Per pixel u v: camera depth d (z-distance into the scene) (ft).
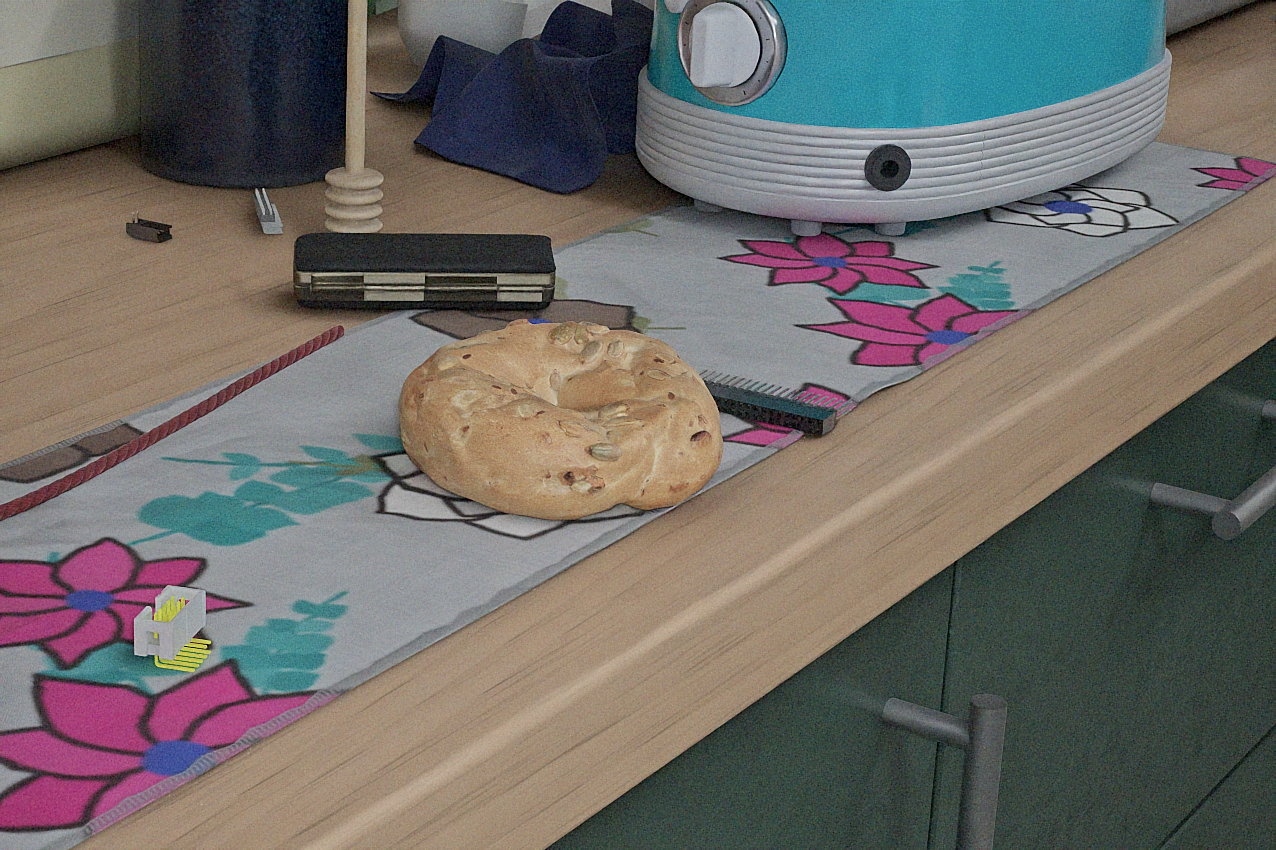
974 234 3.275
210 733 1.932
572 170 3.428
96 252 3.045
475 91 3.531
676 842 2.544
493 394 2.347
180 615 2.010
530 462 2.299
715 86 3.160
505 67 3.515
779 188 3.148
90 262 3.008
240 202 3.270
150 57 3.313
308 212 3.242
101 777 1.862
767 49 3.102
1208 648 3.876
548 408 2.332
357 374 2.681
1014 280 3.100
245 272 3.001
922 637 2.950
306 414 2.565
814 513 2.401
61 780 1.855
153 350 2.734
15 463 2.414
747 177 3.160
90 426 2.520
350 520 2.322
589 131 3.410
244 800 1.849
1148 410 3.020
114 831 1.800
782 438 2.567
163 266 3.007
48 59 3.304
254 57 3.262
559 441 2.304
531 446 2.301
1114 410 2.925
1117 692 3.568
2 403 2.567
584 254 3.115
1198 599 3.782
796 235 3.232
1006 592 3.137
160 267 3.003
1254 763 4.225
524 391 2.373
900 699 2.935
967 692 3.102
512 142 3.499
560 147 3.459
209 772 1.885
